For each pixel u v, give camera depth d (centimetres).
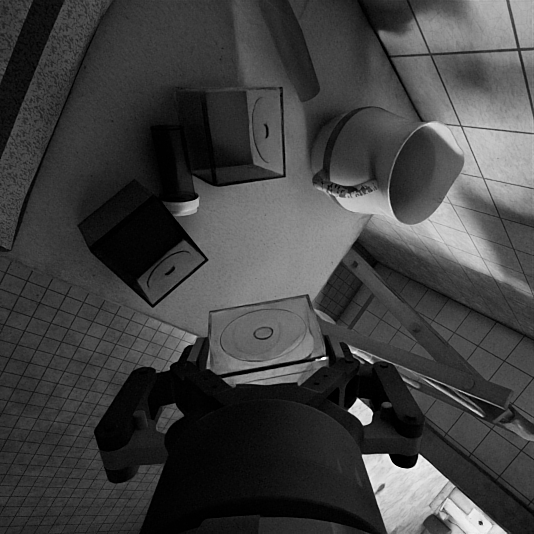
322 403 17.0
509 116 42.9
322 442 11.1
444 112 49.4
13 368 114.4
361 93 46.5
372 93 47.3
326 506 8.9
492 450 123.5
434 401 140.7
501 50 35.9
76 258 38.7
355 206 44.5
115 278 41.8
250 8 36.0
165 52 34.2
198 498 9.0
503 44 35.2
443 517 424.5
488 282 101.9
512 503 114.8
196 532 6.9
